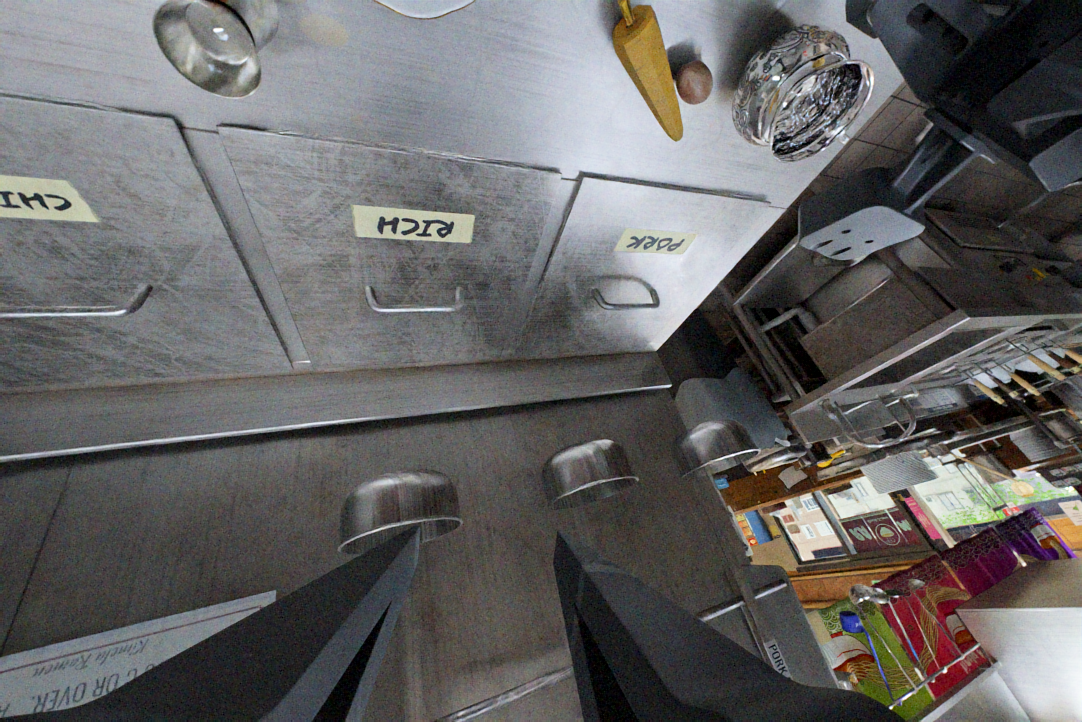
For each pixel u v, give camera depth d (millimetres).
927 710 1689
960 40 180
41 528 390
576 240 434
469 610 456
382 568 74
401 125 293
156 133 253
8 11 199
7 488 401
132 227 299
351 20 236
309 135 279
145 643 364
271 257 353
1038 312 1304
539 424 625
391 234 365
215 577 408
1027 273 1590
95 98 236
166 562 404
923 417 1848
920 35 167
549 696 433
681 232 468
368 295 405
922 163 189
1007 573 2447
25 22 204
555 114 316
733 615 542
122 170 266
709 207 444
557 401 661
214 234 321
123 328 378
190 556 412
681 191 412
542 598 486
